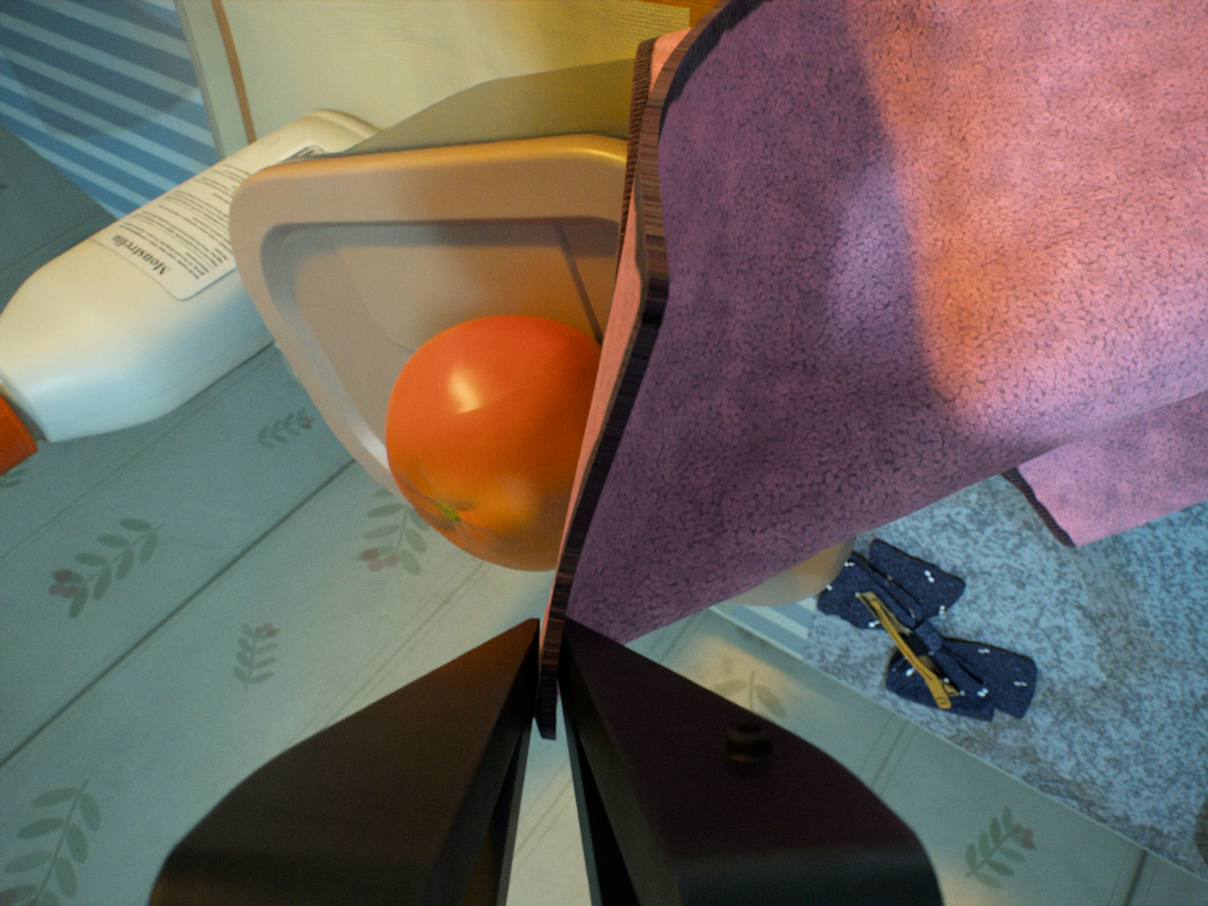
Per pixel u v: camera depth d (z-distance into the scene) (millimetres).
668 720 97
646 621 149
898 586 382
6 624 592
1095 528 298
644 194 109
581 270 219
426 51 355
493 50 335
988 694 388
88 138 570
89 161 590
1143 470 276
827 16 175
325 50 388
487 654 121
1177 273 154
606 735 96
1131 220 159
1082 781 396
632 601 148
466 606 594
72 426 326
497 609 592
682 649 570
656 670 114
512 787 118
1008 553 340
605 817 115
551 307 231
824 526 152
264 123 447
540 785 517
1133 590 317
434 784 82
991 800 505
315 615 592
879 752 525
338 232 263
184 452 687
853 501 152
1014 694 382
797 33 171
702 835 73
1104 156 168
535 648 136
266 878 67
